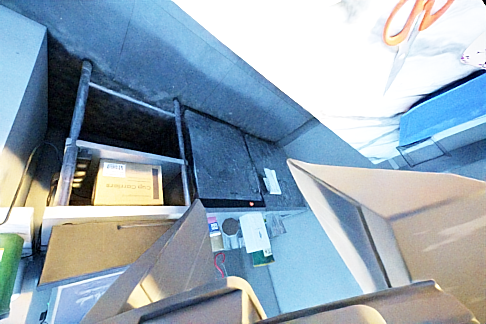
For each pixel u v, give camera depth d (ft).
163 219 2.843
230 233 4.075
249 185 4.592
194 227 0.349
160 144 5.291
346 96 1.055
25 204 3.545
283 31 0.654
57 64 3.277
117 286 0.220
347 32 0.713
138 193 2.943
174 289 0.243
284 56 0.742
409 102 1.264
